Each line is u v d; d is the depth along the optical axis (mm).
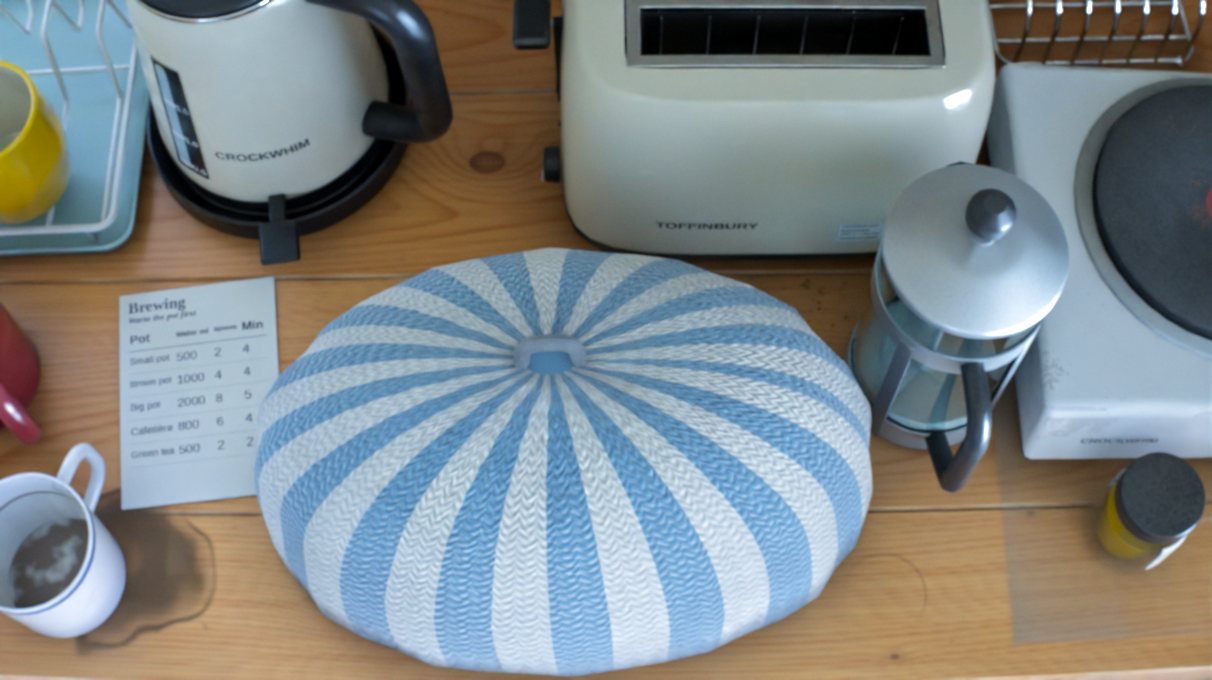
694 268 844
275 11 884
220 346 1018
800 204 955
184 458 987
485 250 1045
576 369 768
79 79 1099
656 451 763
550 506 763
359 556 814
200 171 1007
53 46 1111
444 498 768
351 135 1012
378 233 1051
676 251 1011
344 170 1031
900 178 930
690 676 932
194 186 1038
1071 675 929
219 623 946
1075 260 947
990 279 818
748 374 783
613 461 760
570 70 893
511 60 1104
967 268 820
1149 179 959
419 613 838
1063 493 974
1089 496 973
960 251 823
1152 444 944
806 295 1030
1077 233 955
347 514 795
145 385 1007
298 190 1020
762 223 977
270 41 899
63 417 1000
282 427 812
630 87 872
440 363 773
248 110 941
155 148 1055
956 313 819
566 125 932
